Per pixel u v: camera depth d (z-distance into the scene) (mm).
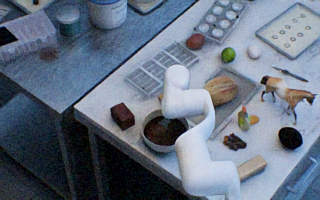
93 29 2208
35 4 2292
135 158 1867
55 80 2027
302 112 1934
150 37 2180
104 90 1996
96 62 2088
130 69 2065
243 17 2261
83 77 2037
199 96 1523
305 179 1887
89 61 2091
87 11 2280
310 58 2108
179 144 1423
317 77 2044
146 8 2288
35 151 2674
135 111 1933
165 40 2169
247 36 2186
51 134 2741
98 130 1925
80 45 2148
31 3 2305
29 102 2876
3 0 2323
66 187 2543
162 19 2250
